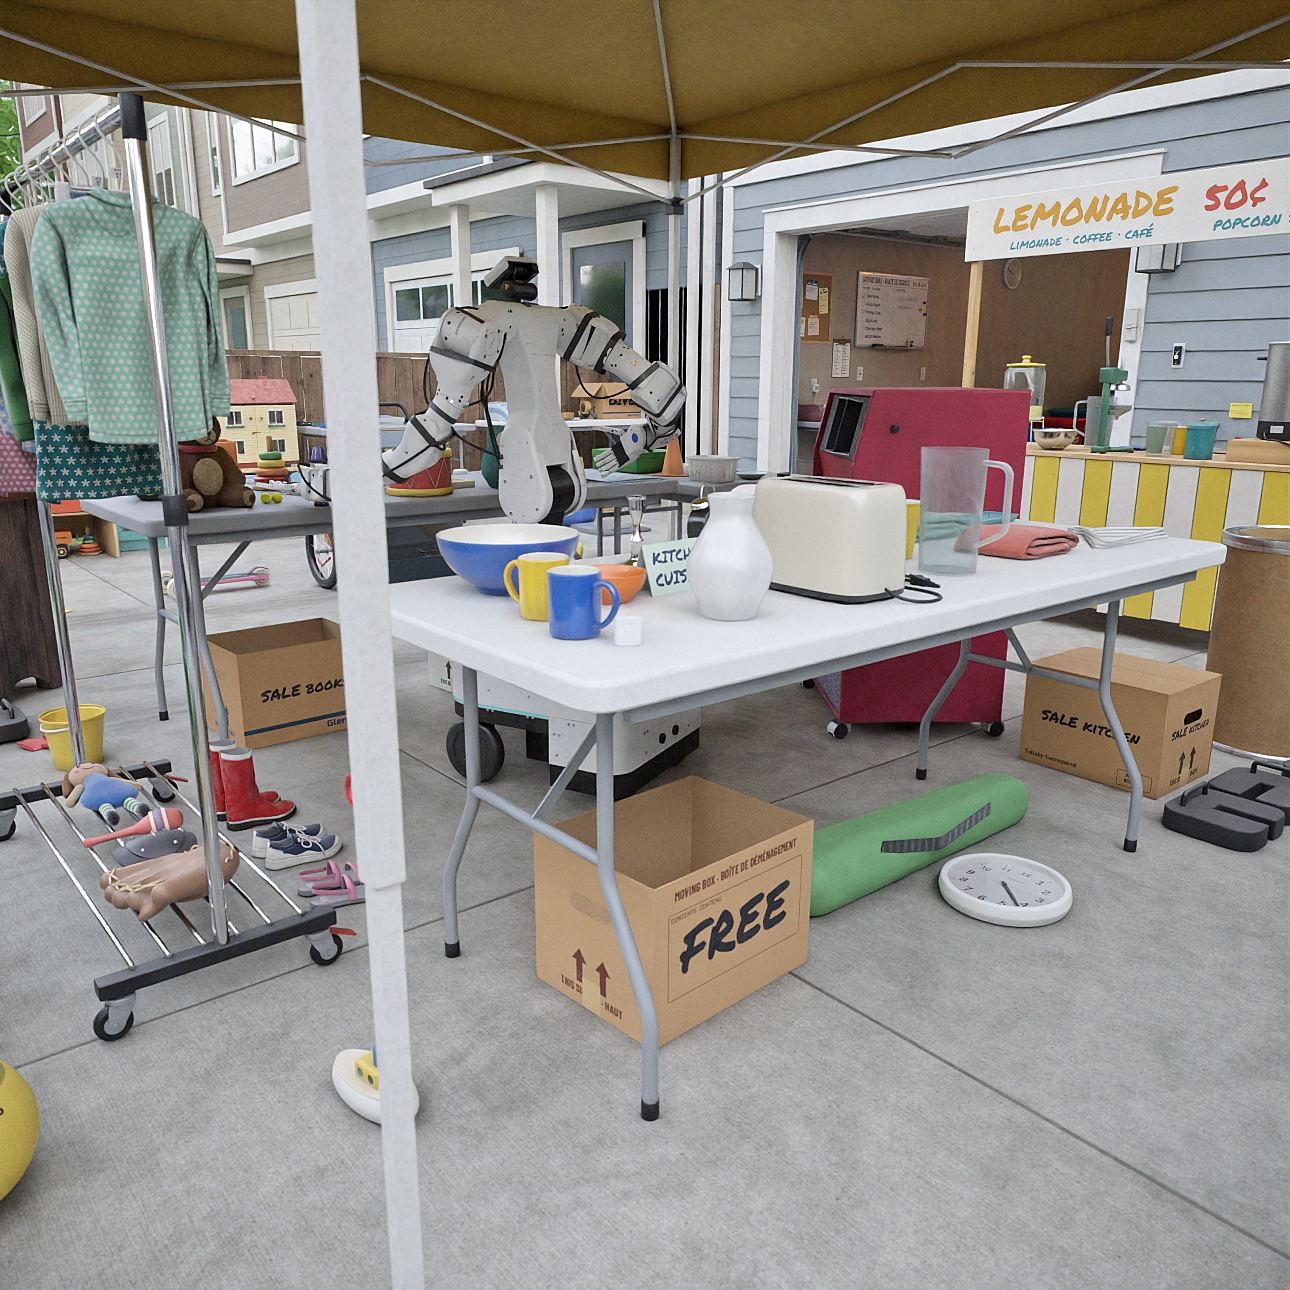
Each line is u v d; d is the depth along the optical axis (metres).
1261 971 2.059
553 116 4.204
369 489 0.958
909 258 9.427
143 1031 1.856
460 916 2.254
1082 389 11.683
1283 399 4.151
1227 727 3.248
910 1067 1.769
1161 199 4.236
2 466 2.364
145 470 2.087
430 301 11.878
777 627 1.614
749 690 1.545
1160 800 2.886
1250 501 4.163
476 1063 1.774
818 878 2.215
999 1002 1.953
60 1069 1.754
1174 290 5.796
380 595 0.985
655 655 1.451
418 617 1.670
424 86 3.852
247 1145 1.584
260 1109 1.661
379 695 1.005
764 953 1.980
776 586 1.872
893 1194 1.495
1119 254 11.615
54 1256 1.384
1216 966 2.076
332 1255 1.387
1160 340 5.898
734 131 4.339
